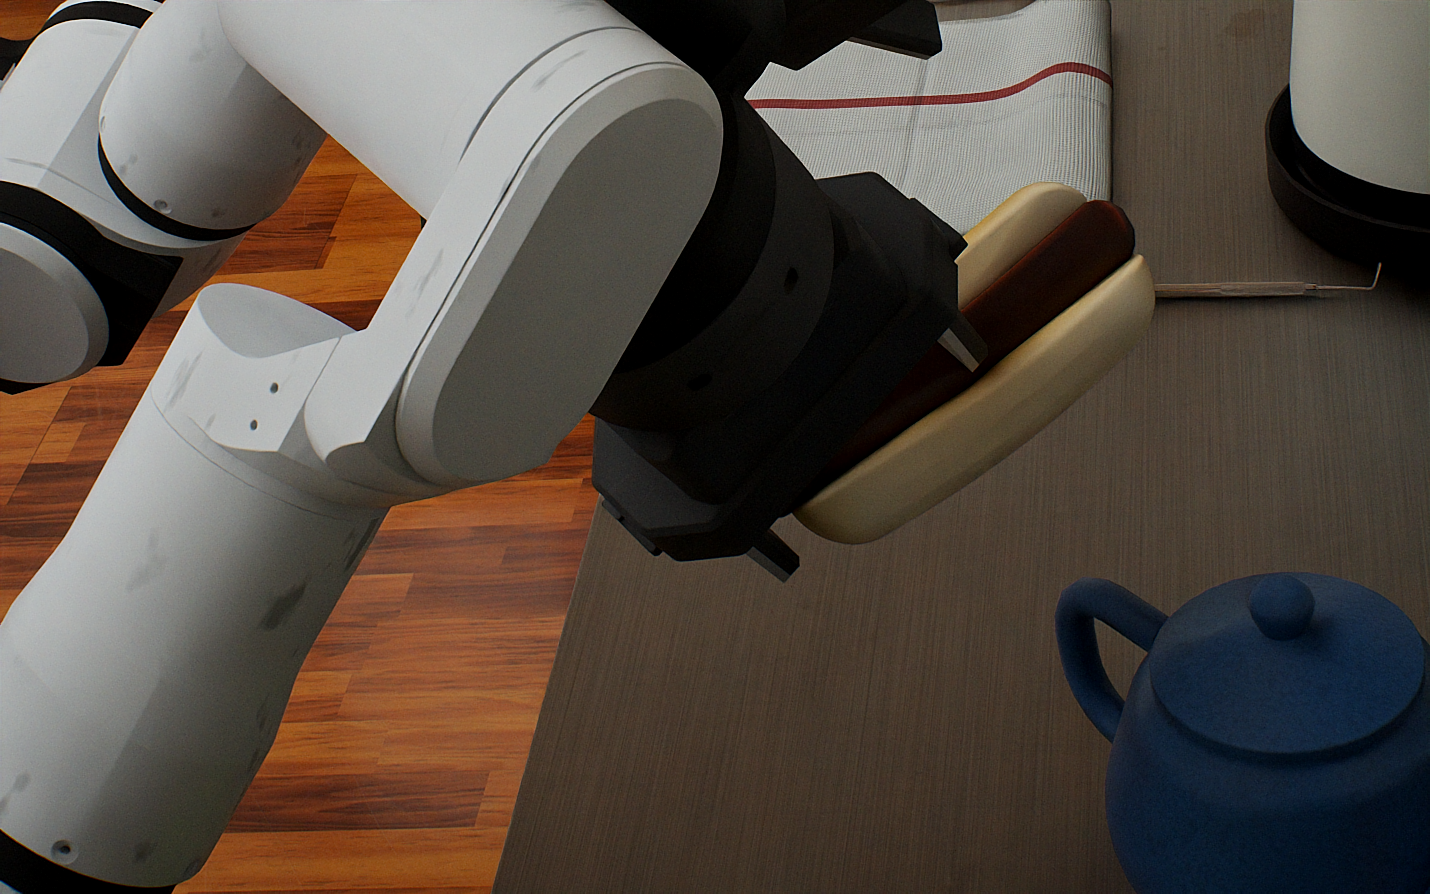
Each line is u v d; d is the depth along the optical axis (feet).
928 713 3.444
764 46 2.444
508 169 2.132
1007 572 3.645
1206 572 3.588
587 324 2.238
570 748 3.484
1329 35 4.069
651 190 2.209
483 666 8.317
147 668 2.280
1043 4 4.814
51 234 3.278
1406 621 2.955
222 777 2.332
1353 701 2.853
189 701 2.291
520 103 2.145
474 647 8.396
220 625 2.281
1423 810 2.850
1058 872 3.192
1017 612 3.577
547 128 2.127
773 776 3.390
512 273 2.145
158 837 2.320
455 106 2.172
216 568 2.268
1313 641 2.900
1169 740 2.905
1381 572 3.540
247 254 10.503
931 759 3.375
